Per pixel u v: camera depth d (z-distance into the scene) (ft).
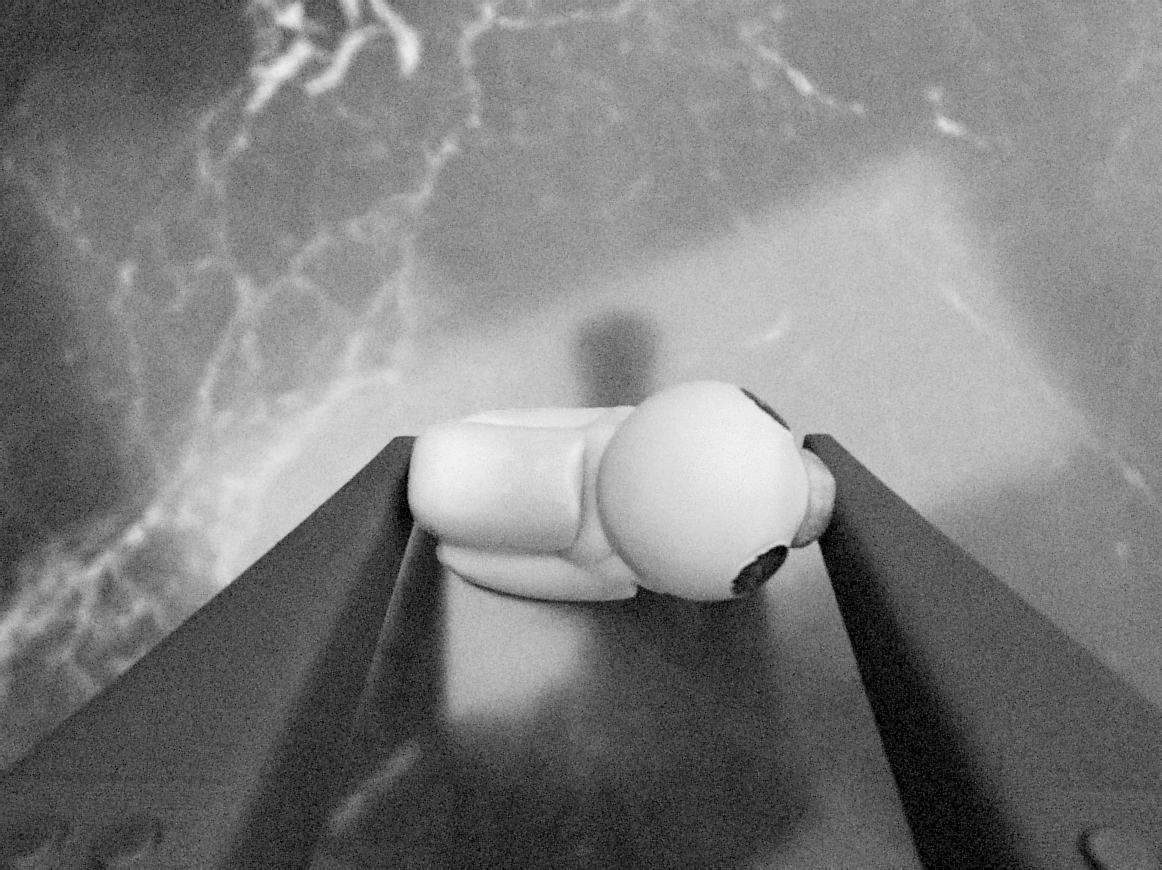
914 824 0.277
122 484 0.500
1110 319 0.538
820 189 0.550
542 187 0.544
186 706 0.261
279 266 0.529
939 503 0.512
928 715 0.266
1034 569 0.505
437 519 0.380
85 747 0.246
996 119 0.563
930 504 0.511
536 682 0.484
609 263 0.536
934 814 0.260
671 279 0.535
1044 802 0.223
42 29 0.556
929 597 0.305
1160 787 0.226
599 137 0.552
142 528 0.495
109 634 0.483
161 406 0.509
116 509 0.497
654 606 0.495
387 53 0.560
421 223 0.537
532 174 0.546
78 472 0.500
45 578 0.488
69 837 0.220
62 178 0.536
